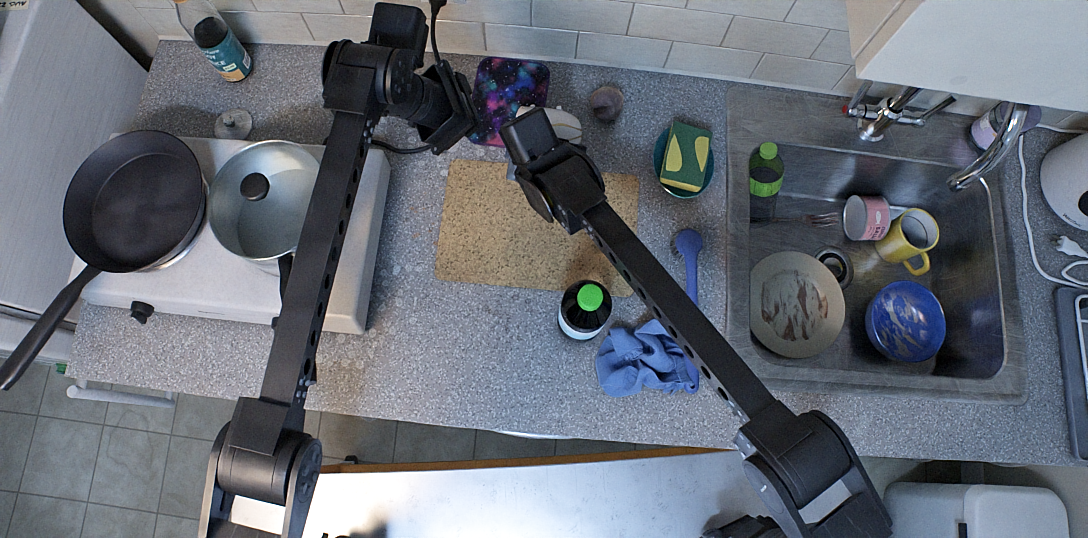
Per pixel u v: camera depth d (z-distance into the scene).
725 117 1.031
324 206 0.580
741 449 0.579
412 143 1.003
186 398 1.767
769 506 0.555
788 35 0.920
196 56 1.039
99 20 1.017
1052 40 0.416
